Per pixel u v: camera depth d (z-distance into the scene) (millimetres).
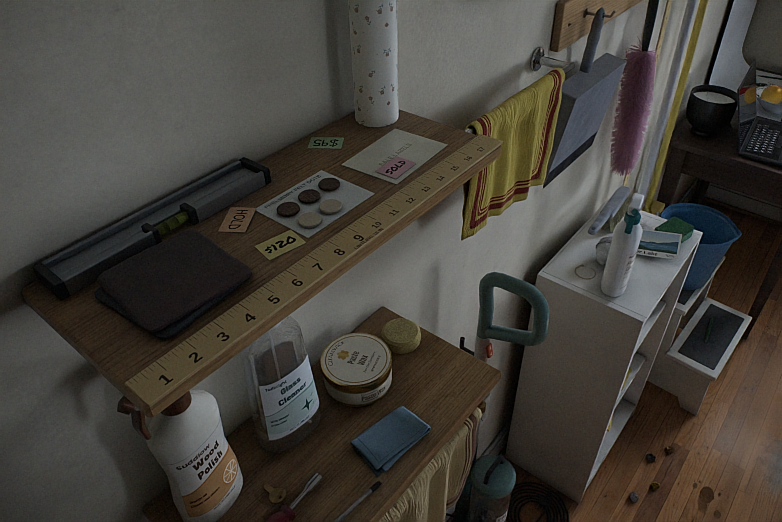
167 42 512
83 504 641
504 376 1722
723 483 1881
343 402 827
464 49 886
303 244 532
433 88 862
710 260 1882
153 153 545
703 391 2013
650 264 1497
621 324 1384
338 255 514
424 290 1095
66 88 460
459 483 963
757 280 2640
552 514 1817
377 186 605
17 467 557
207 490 663
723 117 2049
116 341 442
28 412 544
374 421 812
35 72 438
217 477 671
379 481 737
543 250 1552
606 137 1604
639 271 1476
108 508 674
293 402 734
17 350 512
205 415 617
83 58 462
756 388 2173
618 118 1493
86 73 468
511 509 1827
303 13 619
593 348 1478
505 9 934
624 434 2034
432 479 876
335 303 880
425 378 869
